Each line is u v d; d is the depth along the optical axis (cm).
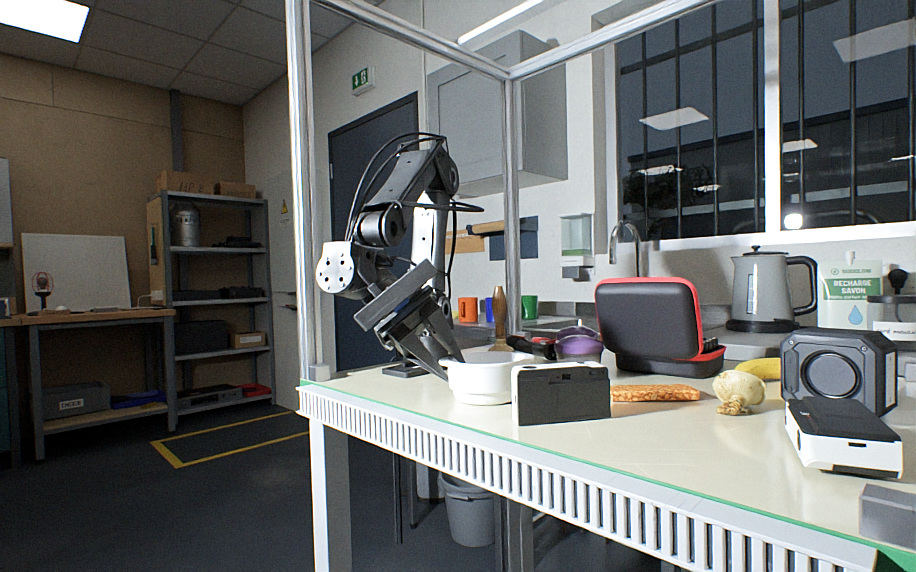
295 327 386.2
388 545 190.8
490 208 229.8
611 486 39.4
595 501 40.4
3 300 276.1
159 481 259.2
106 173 374.1
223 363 435.1
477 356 73.2
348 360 330.2
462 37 108.4
